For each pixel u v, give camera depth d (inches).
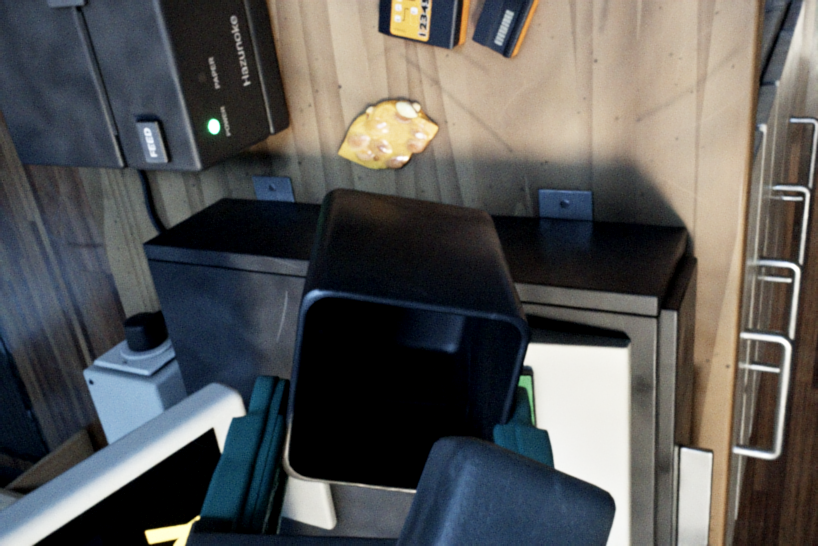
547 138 21.62
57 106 22.92
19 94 23.41
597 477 20.09
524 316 9.32
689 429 22.67
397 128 23.28
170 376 29.34
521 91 21.35
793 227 56.23
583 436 19.64
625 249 20.11
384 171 24.50
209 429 19.23
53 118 23.23
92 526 17.28
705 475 20.87
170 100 20.90
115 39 20.79
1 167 93.38
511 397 9.60
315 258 9.82
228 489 8.51
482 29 20.40
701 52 18.91
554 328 19.36
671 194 20.78
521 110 21.59
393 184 24.57
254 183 26.95
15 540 16.07
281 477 10.02
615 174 21.22
